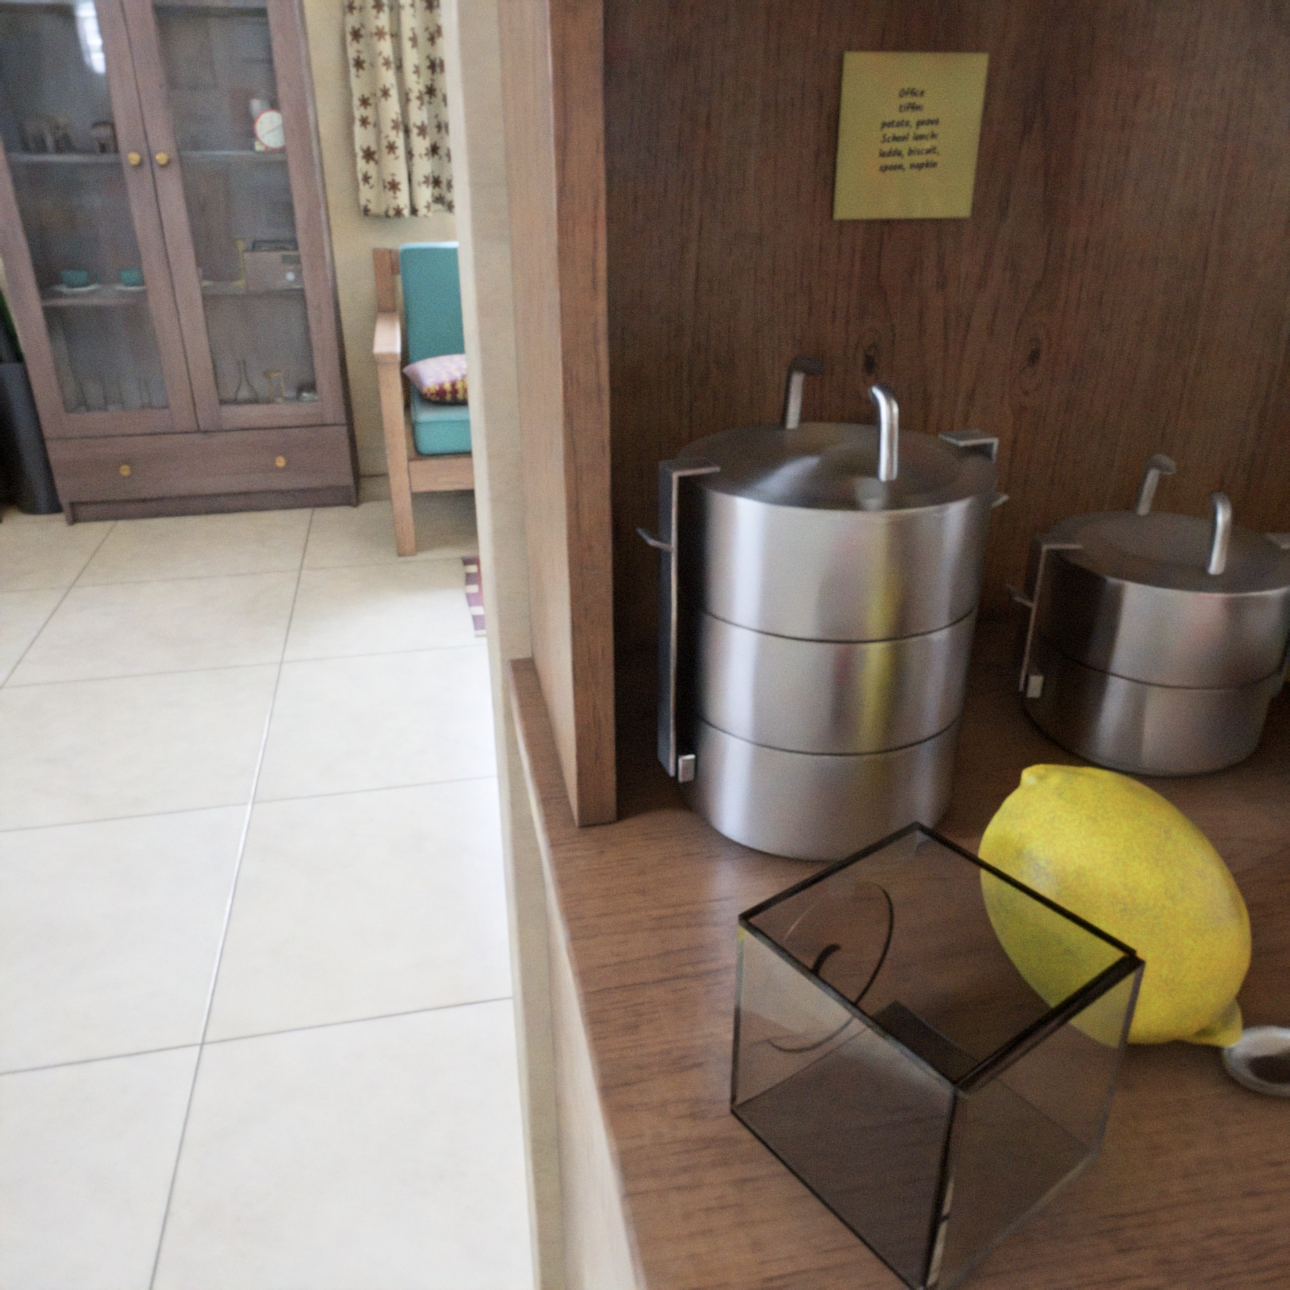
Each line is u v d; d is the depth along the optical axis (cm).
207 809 201.1
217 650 261.8
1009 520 65.1
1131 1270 29.3
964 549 40.7
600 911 42.6
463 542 329.2
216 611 282.7
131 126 299.9
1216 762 50.4
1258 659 48.5
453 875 183.4
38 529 339.9
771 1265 29.4
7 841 192.2
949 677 43.1
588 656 44.2
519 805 67.6
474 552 321.5
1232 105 57.4
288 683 246.3
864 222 56.0
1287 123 58.4
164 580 301.9
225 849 190.0
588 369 39.4
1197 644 47.6
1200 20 55.2
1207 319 62.3
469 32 49.7
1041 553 50.8
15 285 310.1
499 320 55.3
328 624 275.3
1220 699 48.8
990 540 65.4
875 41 52.5
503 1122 138.1
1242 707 49.4
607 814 47.6
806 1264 29.4
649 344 56.3
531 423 51.0
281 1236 124.0
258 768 213.9
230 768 213.9
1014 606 67.8
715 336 56.8
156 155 301.5
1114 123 56.5
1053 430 63.2
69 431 329.2
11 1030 152.1
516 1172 131.5
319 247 322.3
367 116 340.4
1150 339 62.1
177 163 305.8
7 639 267.4
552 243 38.0
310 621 277.0
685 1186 31.6
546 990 74.3
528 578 60.4
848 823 43.8
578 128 36.0
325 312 330.1
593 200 37.0
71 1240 123.5
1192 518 55.4
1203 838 34.9
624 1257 31.0
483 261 54.0
